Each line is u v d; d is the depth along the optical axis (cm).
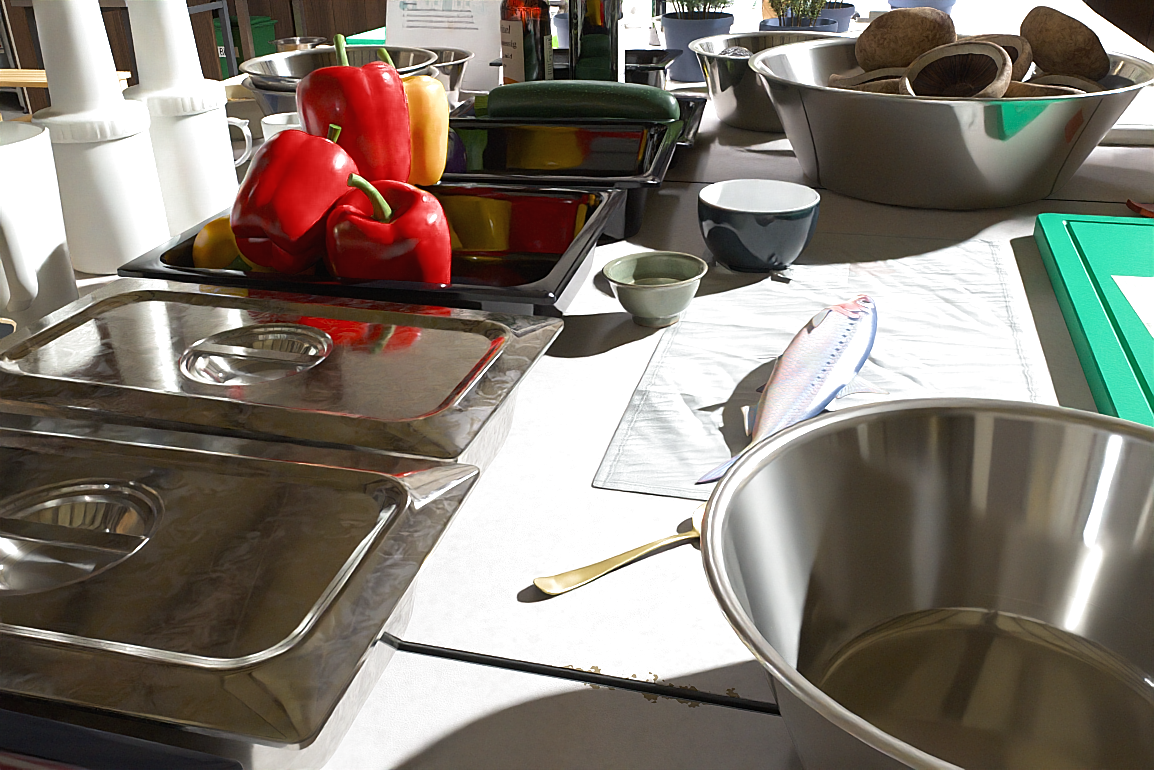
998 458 46.1
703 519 38.3
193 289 69.5
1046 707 42.2
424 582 50.8
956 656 45.0
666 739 41.2
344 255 70.7
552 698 43.4
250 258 74.8
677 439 62.9
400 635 45.5
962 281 85.8
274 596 39.7
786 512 43.5
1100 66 108.3
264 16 523.4
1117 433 44.1
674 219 103.3
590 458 61.3
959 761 39.7
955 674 44.0
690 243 96.5
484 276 88.9
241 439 50.6
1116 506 44.2
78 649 36.5
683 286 75.6
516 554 52.7
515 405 67.6
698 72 169.9
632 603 49.0
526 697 43.5
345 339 61.8
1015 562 46.3
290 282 70.9
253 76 121.5
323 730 38.4
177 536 43.5
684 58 169.2
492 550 53.1
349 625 37.7
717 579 34.9
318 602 39.2
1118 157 121.2
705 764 40.0
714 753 40.5
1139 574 43.6
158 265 74.5
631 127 114.5
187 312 66.3
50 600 39.7
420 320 63.6
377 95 79.0
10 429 51.5
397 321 63.9
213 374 60.9
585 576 50.6
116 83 89.0
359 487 46.5
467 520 55.6
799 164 121.6
